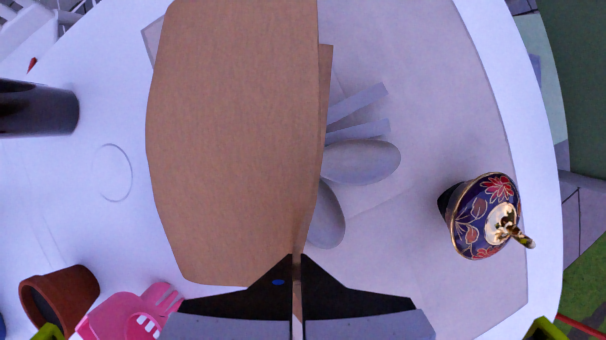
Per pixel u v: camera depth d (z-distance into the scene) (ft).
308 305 0.234
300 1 0.344
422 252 0.738
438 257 0.740
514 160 0.701
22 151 0.724
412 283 0.752
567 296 3.365
